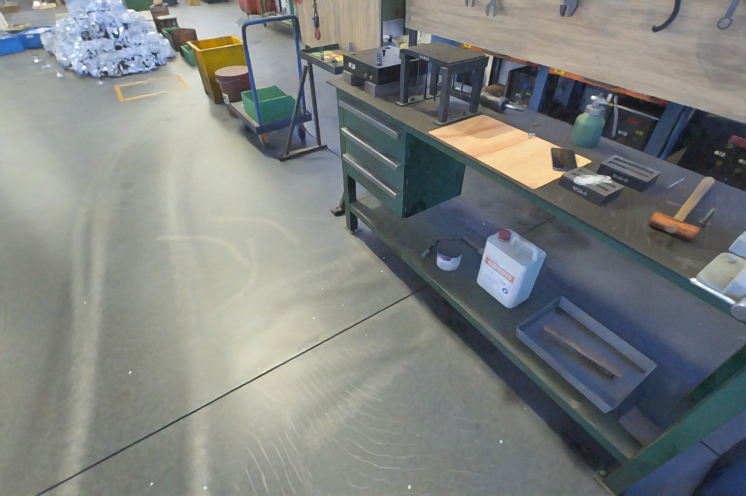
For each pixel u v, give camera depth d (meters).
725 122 1.682
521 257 1.302
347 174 1.862
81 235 2.138
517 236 1.319
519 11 1.182
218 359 1.509
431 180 1.536
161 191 2.480
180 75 4.442
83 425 1.312
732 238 0.775
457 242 1.576
